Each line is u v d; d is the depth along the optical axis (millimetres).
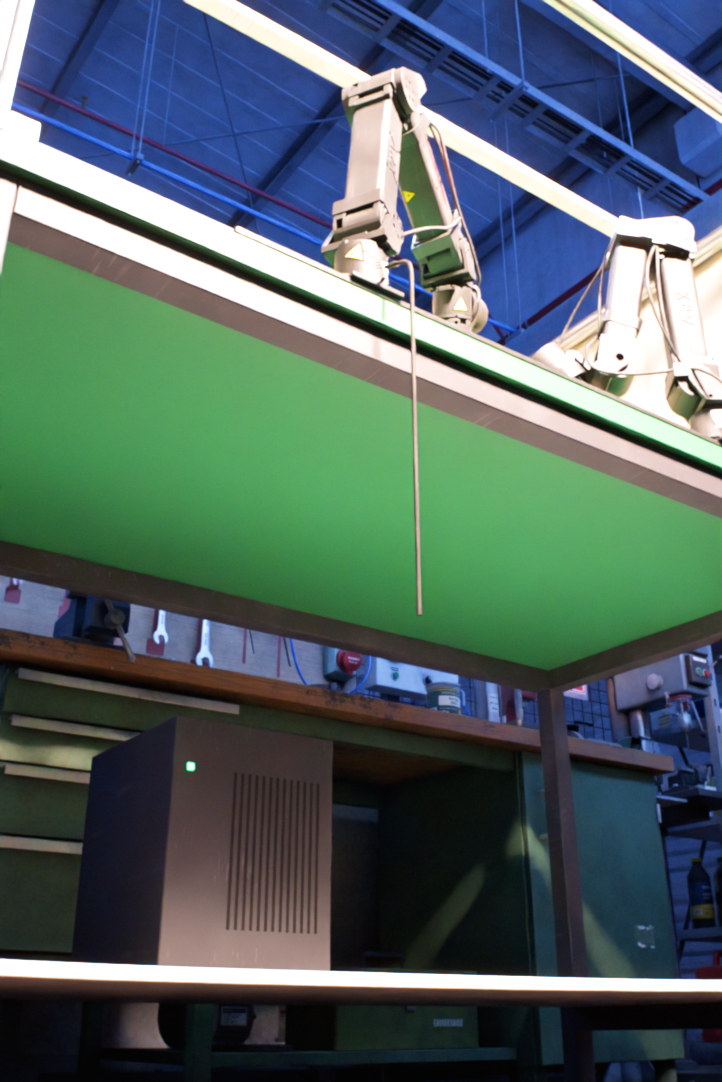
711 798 3487
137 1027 2654
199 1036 2017
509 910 2619
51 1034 2529
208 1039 2025
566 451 1311
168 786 1248
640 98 6894
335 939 3064
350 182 1286
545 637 2068
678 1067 3346
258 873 1267
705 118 6242
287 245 8374
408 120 1402
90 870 1378
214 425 1330
